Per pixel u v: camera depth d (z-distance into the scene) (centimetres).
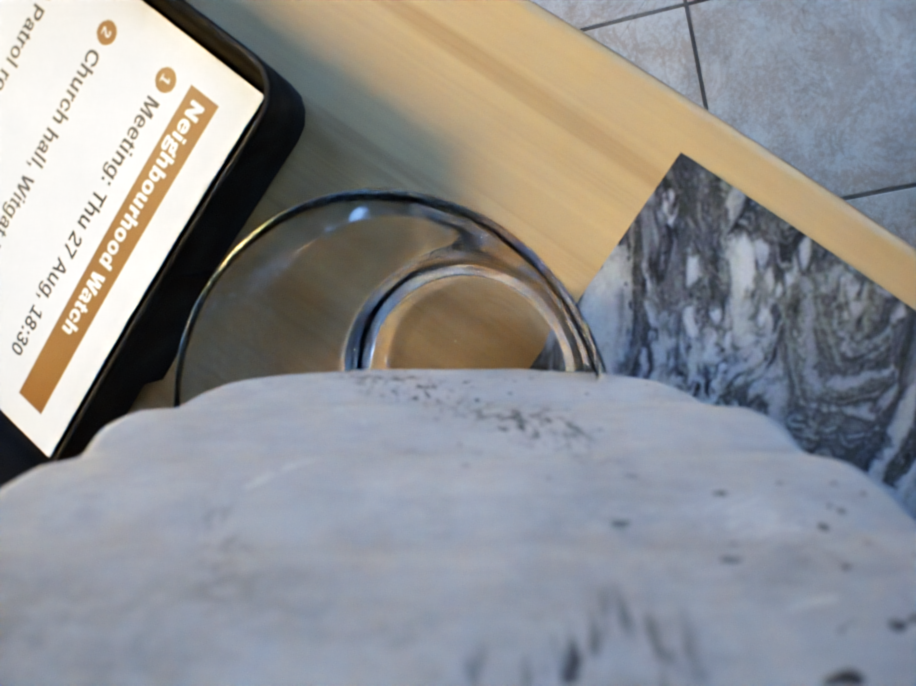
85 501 6.3
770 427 9.0
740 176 18.3
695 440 8.6
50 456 24.2
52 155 22.3
